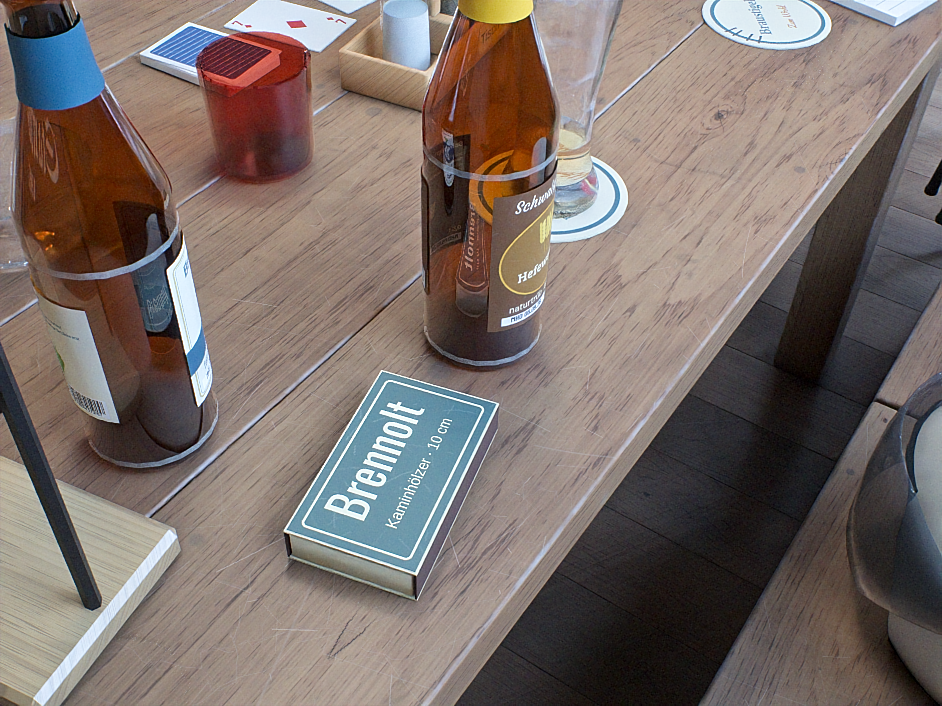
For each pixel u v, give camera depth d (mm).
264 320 624
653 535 1438
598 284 652
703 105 800
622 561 1407
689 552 1419
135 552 486
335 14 887
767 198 718
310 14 887
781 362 1655
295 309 631
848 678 775
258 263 660
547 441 561
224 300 636
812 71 839
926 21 901
